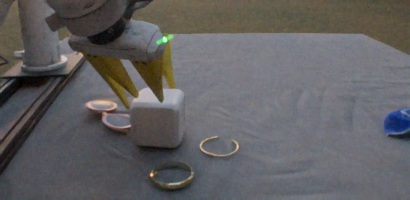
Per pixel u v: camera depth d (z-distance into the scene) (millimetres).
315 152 570
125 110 720
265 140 608
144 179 497
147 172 514
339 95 809
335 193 467
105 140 601
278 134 629
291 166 531
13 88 800
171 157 554
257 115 704
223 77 921
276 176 507
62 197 452
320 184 487
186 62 1046
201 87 850
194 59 1077
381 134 626
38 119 659
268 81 895
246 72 962
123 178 498
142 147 582
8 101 756
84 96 789
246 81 893
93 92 813
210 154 553
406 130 602
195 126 656
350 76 943
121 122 635
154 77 447
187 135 623
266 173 514
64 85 840
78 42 413
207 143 597
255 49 1202
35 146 575
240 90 833
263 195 466
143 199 455
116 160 543
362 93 823
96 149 572
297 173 514
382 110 729
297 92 825
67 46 1237
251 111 722
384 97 800
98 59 448
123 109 725
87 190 469
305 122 675
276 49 1207
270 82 888
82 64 1025
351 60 1096
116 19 363
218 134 628
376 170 516
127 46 389
